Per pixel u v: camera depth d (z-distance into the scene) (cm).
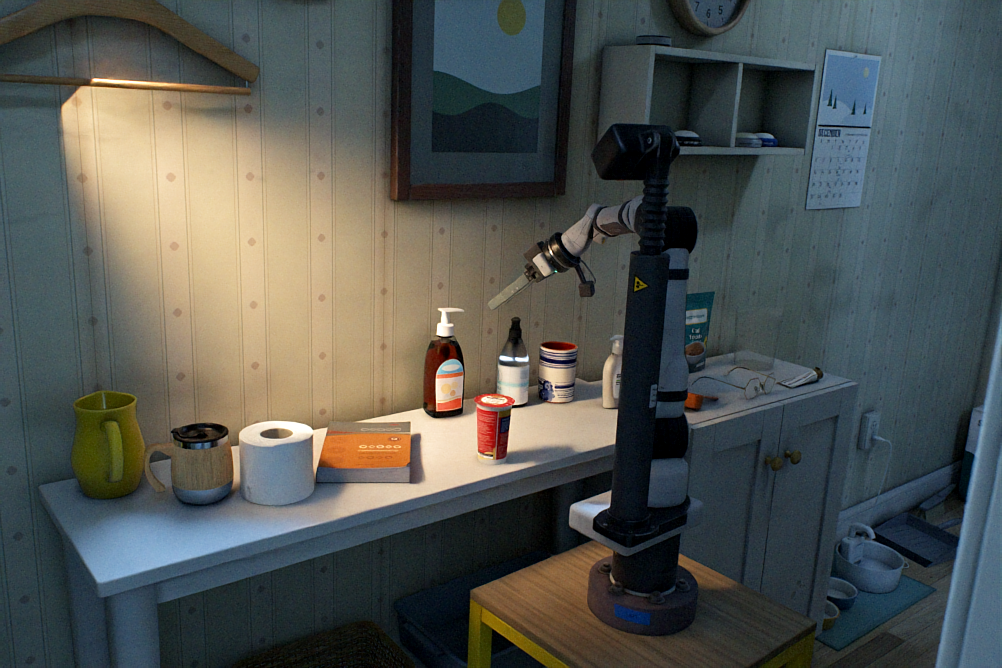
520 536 206.2
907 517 317.8
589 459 160.2
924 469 332.8
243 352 153.4
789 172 239.3
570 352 181.9
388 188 163.9
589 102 189.6
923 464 331.3
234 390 153.9
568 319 200.1
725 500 193.4
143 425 145.4
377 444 150.6
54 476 138.5
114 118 132.4
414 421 170.2
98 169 132.6
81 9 123.4
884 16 250.5
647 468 121.1
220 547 119.3
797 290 254.2
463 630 184.0
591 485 206.0
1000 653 35.7
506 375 178.6
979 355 340.4
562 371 182.4
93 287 135.8
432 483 142.5
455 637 181.5
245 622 165.6
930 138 281.3
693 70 205.9
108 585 110.0
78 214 132.3
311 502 133.8
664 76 201.0
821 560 224.7
